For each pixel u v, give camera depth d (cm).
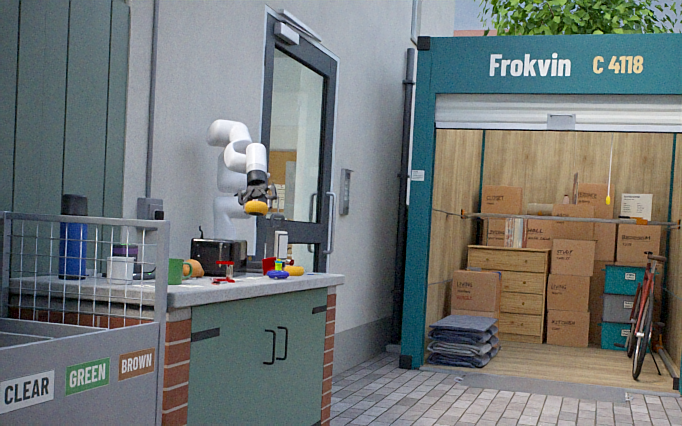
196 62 300.2
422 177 519.3
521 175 771.5
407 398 431.4
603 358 616.2
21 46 211.8
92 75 242.1
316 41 420.7
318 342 307.5
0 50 205.1
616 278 668.5
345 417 378.9
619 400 456.5
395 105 583.1
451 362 537.5
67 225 214.1
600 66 486.3
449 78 512.8
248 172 262.3
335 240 470.9
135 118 263.9
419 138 519.3
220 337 226.6
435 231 588.6
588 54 488.1
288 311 275.4
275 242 298.7
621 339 668.5
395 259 612.4
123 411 180.2
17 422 147.0
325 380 318.0
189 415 211.9
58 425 158.4
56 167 228.9
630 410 433.8
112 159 254.0
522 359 586.3
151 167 272.2
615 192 747.3
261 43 354.5
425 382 481.4
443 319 583.5
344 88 469.0
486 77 506.1
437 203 589.1
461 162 675.9
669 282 701.1
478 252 696.6
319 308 305.4
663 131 482.1
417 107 519.2
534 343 684.4
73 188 236.3
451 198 642.0
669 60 475.1
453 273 630.8
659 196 736.3
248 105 345.8
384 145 561.3
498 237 737.1
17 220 214.5
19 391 146.9
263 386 258.6
